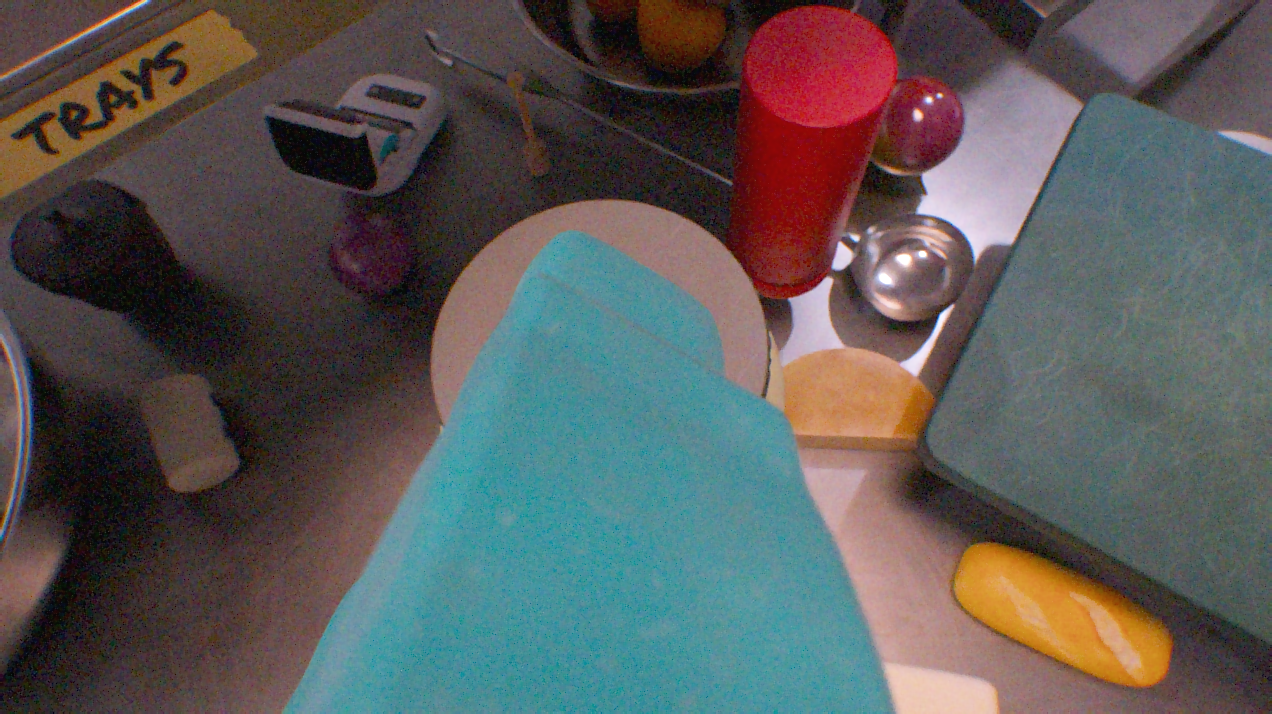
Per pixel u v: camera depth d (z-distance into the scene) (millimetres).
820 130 359
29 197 230
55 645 512
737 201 460
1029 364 434
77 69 212
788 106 362
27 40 207
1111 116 496
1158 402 422
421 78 688
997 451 415
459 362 199
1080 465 410
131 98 227
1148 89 1700
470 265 210
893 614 498
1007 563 474
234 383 580
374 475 548
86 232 538
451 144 658
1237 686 474
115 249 535
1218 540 393
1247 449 410
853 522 522
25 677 505
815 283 518
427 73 690
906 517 521
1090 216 469
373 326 594
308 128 553
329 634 94
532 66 688
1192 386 425
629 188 633
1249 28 1754
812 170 388
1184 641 485
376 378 577
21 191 227
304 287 610
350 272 559
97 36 210
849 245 572
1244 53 1727
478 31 706
